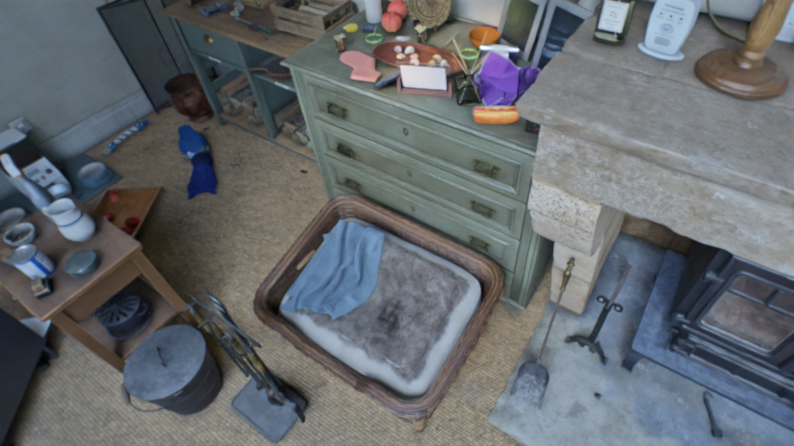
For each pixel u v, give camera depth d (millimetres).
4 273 1561
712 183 775
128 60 2927
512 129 1431
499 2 1889
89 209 1754
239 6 2478
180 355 1684
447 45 1805
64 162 2909
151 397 1598
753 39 798
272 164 2828
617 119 792
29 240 1638
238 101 2928
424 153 1672
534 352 1926
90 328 1876
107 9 2800
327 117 1862
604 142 788
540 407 1774
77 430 1796
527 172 1450
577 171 921
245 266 2306
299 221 2500
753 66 824
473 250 1815
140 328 1867
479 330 1622
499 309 2090
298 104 2856
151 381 1625
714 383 1628
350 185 2139
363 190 2102
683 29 870
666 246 2216
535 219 1130
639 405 1766
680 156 724
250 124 2958
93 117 2962
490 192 1615
